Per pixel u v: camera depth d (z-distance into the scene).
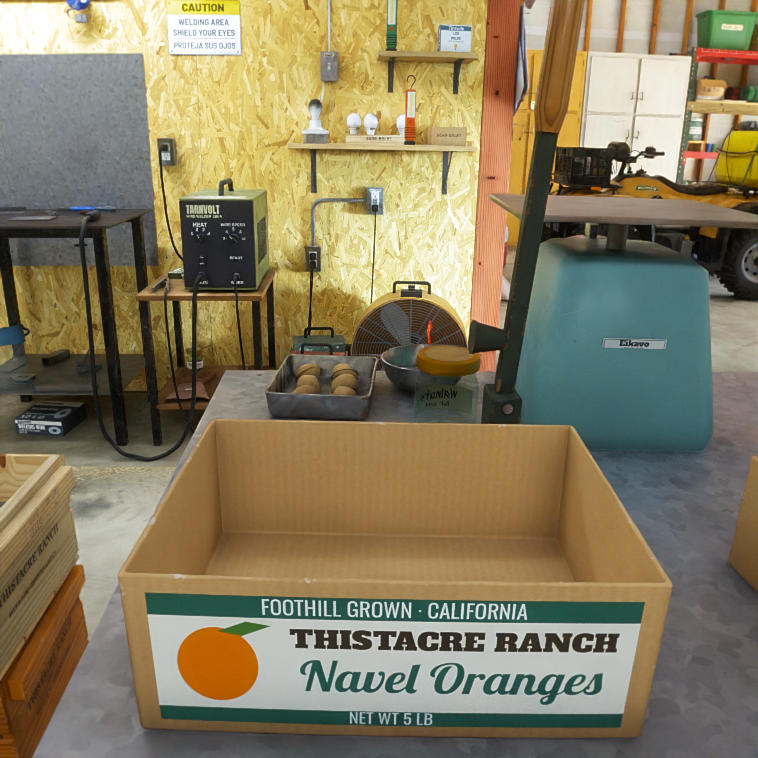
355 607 0.372
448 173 2.989
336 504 0.596
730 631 0.494
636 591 0.367
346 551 0.581
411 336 3.018
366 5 2.828
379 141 2.916
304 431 0.574
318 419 0.859
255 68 2.890
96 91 2.889
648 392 0.767
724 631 0.494
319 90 2.931
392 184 3.073
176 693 0.393
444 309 2.858
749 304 5.433
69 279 3.150
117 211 2.902
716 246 5.463
